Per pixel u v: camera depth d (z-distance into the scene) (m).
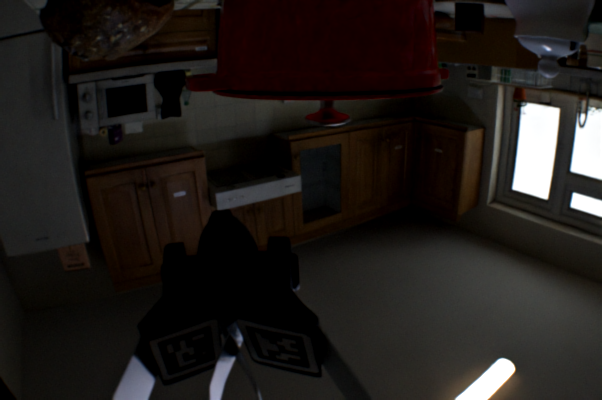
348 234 3.329
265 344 0.079
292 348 0.077
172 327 0.068
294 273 0.106
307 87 0.304
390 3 0.309
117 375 1.450
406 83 0.326
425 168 3.217
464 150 2.861
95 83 1.599
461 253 2.940
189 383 1.535
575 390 1.340
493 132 2.961
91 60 1.409
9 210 1.187
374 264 2.833
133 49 1.529
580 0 0.253
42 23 0.303
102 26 0.314
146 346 0.064
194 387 1.514
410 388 1.594
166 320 0.068
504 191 3.112
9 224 1.189
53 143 1.323
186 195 2.124
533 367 1.601
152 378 0.067
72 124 1.655
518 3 0.288
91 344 1.622
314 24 0.297
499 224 3.019
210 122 2.449
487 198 3.095
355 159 2.899
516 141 2.969
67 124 1.411
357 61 0.306
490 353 1.782
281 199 2.566
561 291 2.250
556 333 1.834
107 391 1.310
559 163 2.625
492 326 2.016
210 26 1.750
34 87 1.212
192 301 0.077
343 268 2.780
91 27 0.307
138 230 1.955
